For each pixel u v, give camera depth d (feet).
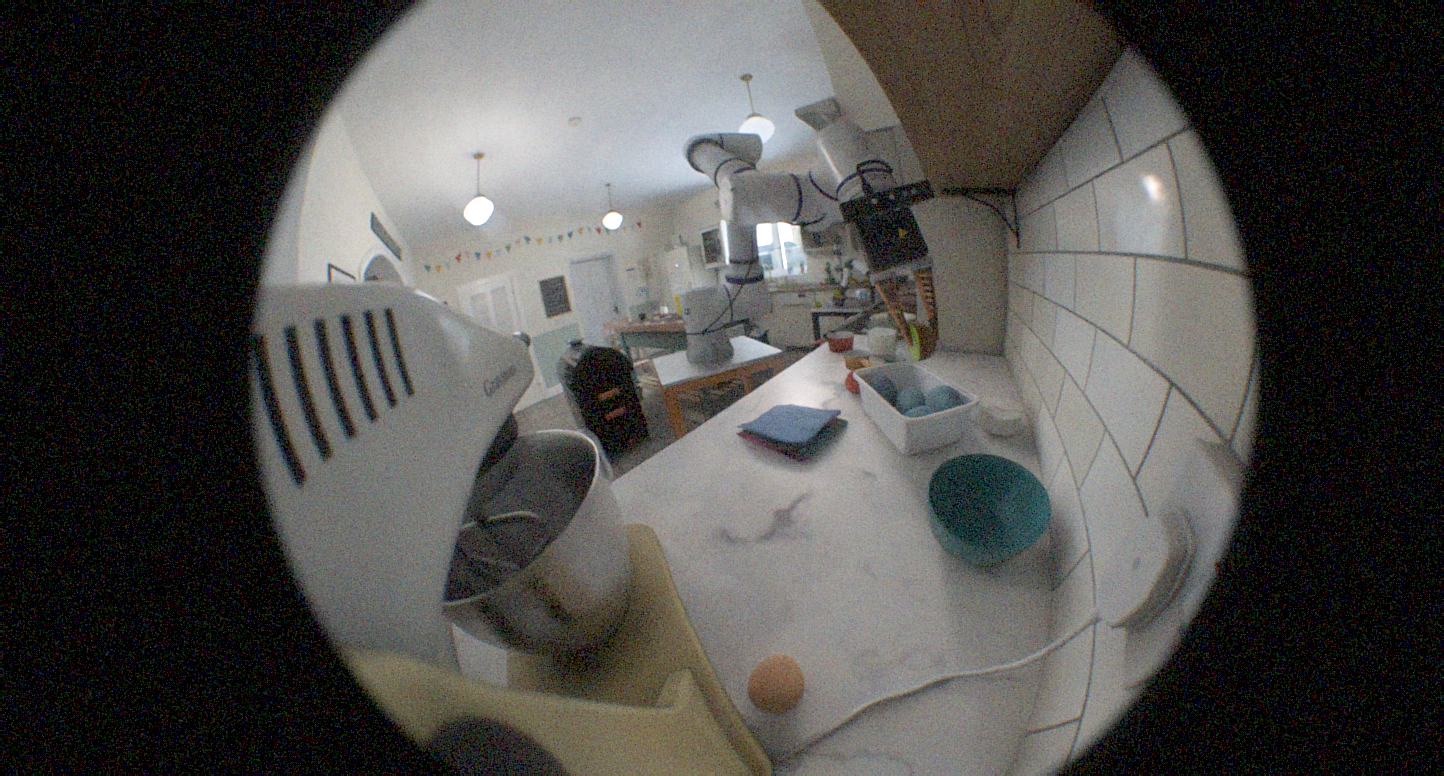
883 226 1.107
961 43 0.219
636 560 0.830
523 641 0.266
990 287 2.046
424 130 1.620
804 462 1.429
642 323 8.621
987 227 1.848
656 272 17.238
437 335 0.235
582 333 13.973
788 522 1.072
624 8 1.664
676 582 0.842
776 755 0.249
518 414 11.031
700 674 0.449
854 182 1.138
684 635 0.566
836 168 1.186
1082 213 0.446
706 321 3.520
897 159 2.118
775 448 1.544
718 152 1.888
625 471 6.348
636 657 0.481
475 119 2.563
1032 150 0.608
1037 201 0.854
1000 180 1.133
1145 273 0.195
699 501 1.259
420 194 3.416
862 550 0.870
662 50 3.186
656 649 0.513
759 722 0.353
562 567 0.367
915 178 2.074
